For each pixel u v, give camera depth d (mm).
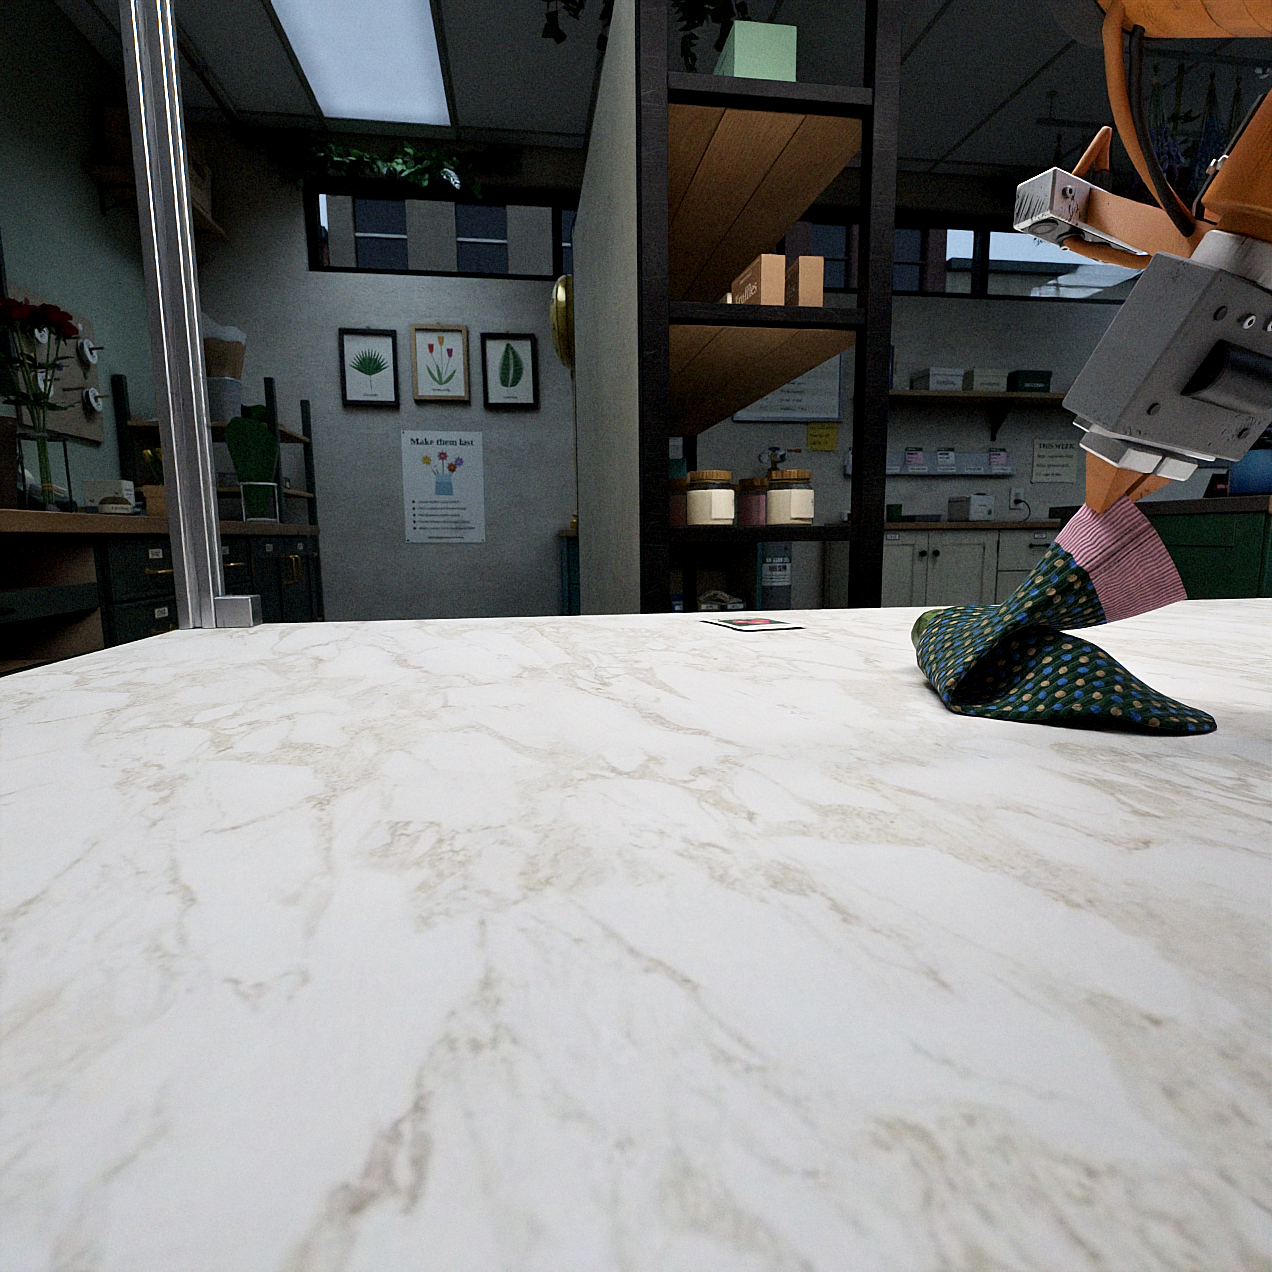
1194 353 354
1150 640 700
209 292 3537
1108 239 442
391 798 296
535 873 229
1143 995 166
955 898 211
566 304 3313
